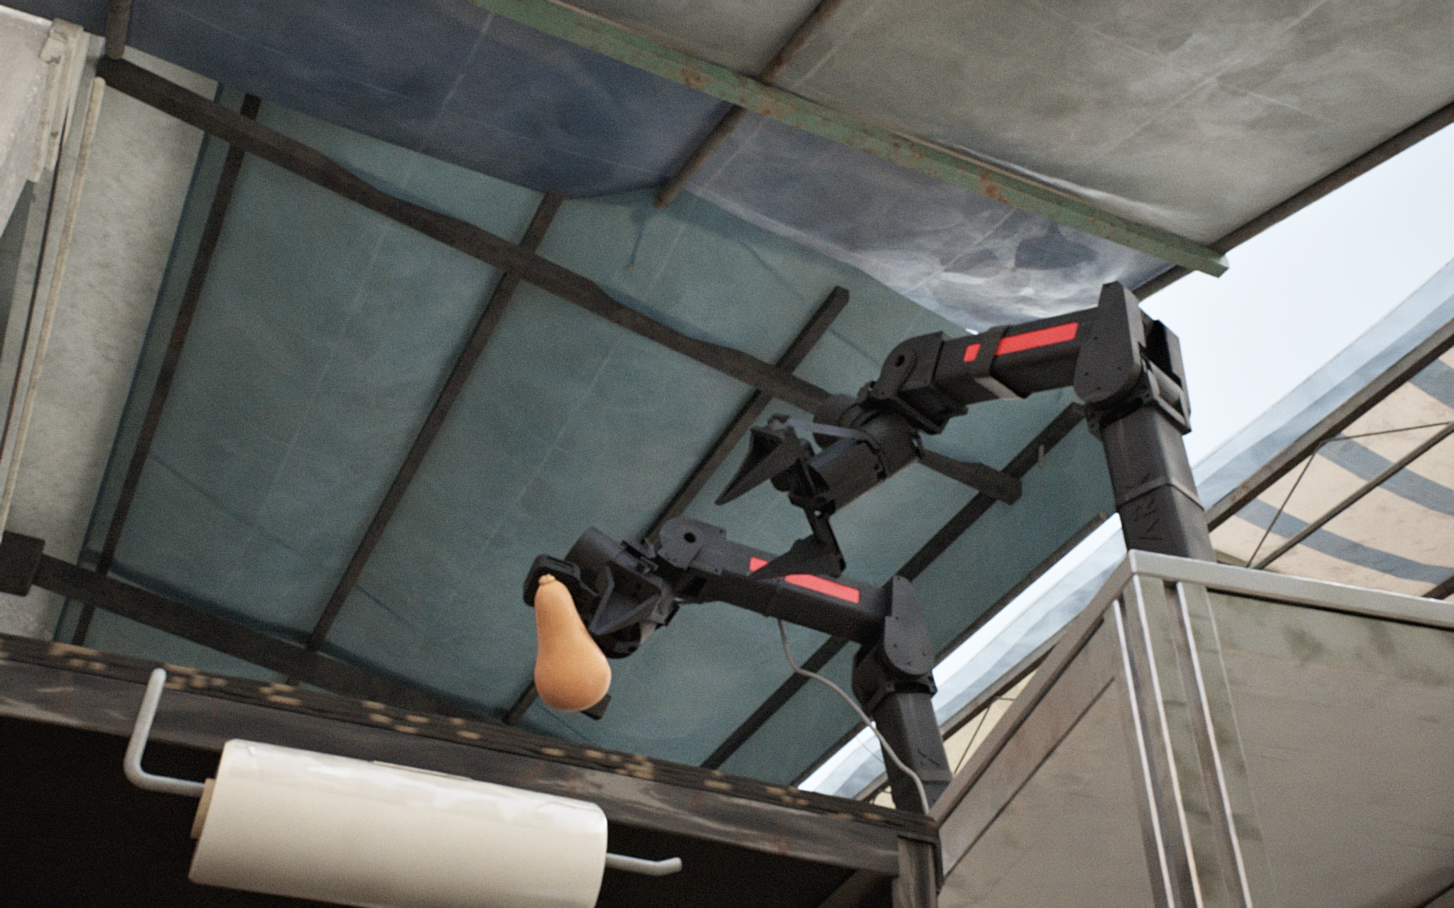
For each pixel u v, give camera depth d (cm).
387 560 486.3
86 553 512.9
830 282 378.1
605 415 409.4
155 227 407.2
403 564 483.7
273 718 84.7
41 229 391.2
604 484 430.8
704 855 99.1
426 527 467.6
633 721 524.4
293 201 376.4
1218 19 276.4
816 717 489.3
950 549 440.2
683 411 409.2
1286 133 312.2
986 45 294.1
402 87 328.7
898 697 155.4
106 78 352.2
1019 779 91.5
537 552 459.7
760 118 331.7
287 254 387.8
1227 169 326.4
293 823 73.9
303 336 405.4
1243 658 79.6
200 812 74.6
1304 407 406.8
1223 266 357.4
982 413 394.9
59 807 94.4
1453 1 270.9
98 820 95.8
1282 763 95.9
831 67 309.3
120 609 508.2
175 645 532.5
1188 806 72.4
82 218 405.5
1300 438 416.2
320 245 382.1
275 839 73.6
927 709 155.8
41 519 507.4
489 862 76.5
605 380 400.2
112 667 83.2
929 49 298.3
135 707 82.3
